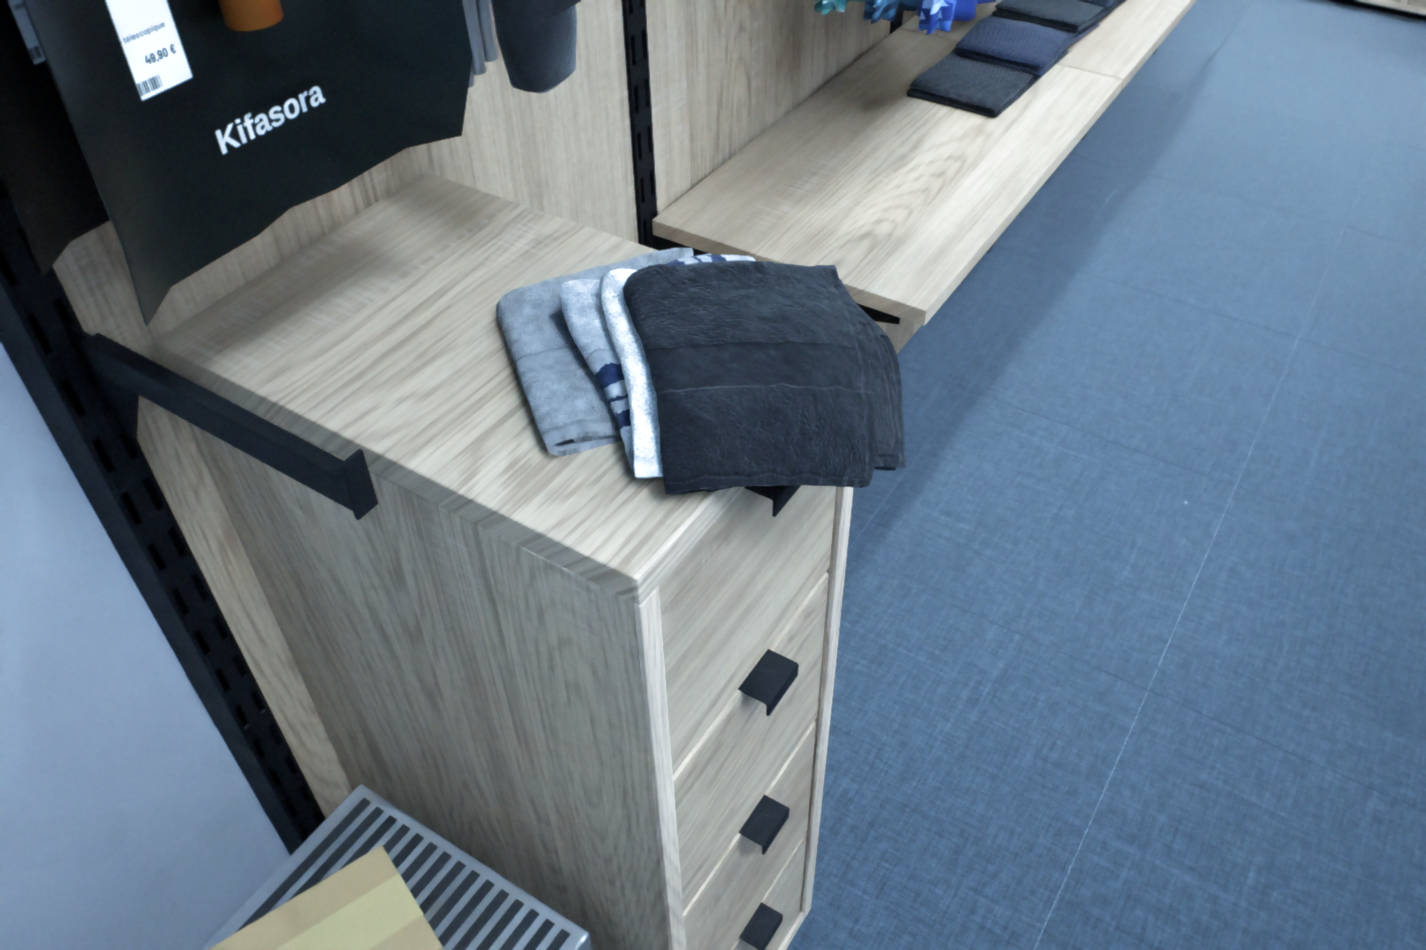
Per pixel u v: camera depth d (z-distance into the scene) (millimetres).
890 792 1507
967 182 1277
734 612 752
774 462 629
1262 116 2917
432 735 914
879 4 1160
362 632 861
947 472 1955
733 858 983
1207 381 2126
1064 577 1777
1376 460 1962
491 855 1024
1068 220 2550
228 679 930
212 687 930
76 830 912
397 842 964
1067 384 2125
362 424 687
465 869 947
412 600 771
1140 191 2641
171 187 525
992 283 2370
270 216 586
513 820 932
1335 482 1924
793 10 1334
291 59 559
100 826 933
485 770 896
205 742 1006
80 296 697
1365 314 2277
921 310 1101
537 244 831
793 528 792
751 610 780
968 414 2065
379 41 595
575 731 754
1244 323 2259
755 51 1294
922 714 1596
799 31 1366
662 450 621
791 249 1180
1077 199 2616
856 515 1883
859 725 1584
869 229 1206
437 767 956
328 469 600
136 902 1003
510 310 739
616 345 667
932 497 1911
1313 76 3092
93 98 470
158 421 782
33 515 775
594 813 824
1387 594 1741
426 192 889
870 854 1443
